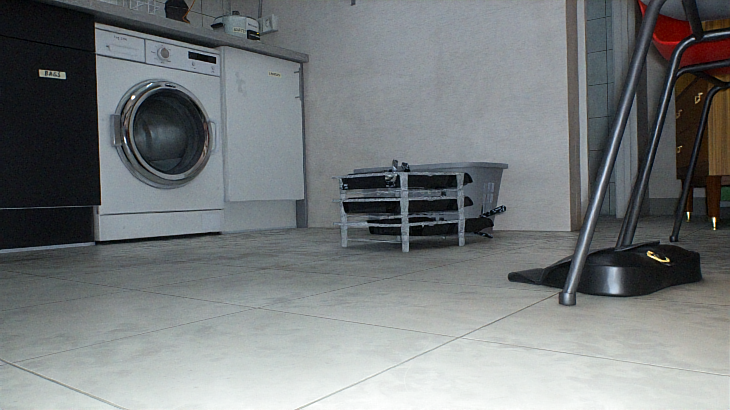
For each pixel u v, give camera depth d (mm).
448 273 1136
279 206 2959
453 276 1092
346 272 1194
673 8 914
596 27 3466
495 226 2386
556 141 2216
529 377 486
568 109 2187
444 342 609
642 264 857
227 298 919
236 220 2735
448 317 732
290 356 572
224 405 440
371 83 2755
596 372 493
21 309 869
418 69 2589
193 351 601
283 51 2844
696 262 945
